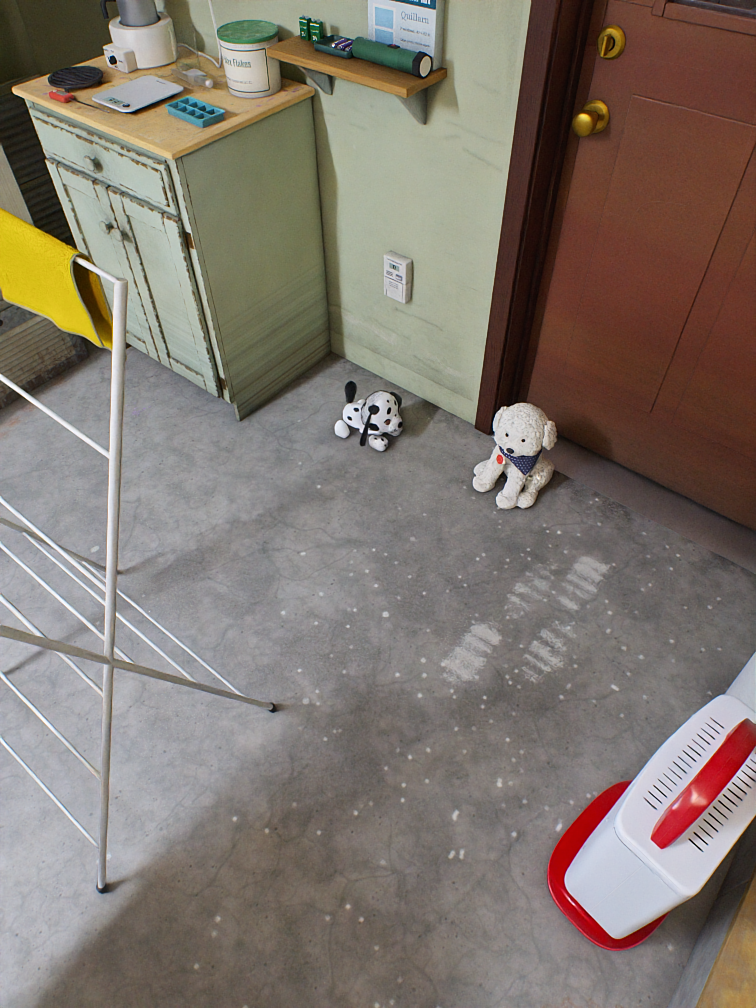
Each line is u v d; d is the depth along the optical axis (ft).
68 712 5.330
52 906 4.491
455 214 5.826
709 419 5.889
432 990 4.184
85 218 6.607
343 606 5.906
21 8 7.910
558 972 4.235
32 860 4.667
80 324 2.772
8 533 6.448
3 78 8.171
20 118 8.379
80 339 7.901
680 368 5.782
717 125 4.526
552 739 5.154
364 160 6.093
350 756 5.090
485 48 4.818
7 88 8.137
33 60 8.328
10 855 4.688
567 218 5.608
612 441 6.729
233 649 5.658
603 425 6.679
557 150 5.203
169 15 6.521
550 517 6.499
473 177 5.501
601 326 6.010
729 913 4.027
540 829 4.756
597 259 5.649
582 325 6.127
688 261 5.187
